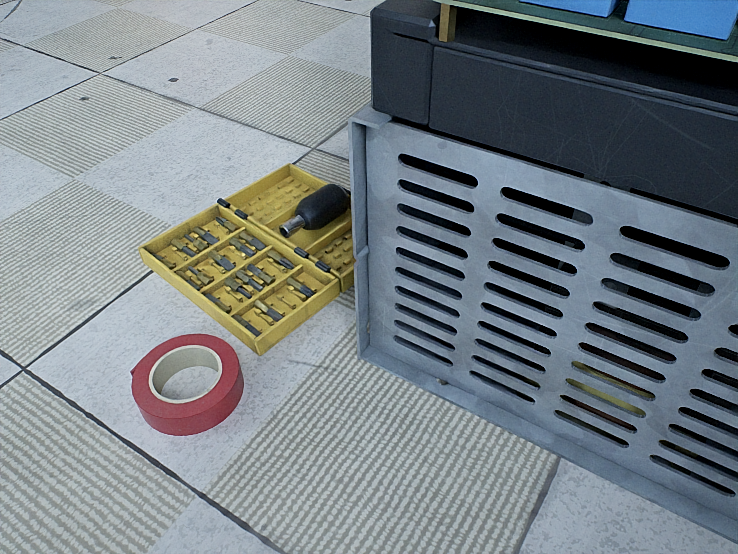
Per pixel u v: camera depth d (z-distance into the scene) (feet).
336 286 1.335
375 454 1.074
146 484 1.037
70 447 1.091
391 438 1.098
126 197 1.654
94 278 1.418
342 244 1.478
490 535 0.967
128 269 1.439
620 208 0.741
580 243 1.052
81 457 1.076
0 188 1.692
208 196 1.653
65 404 1.159
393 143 0.876
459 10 0.770
